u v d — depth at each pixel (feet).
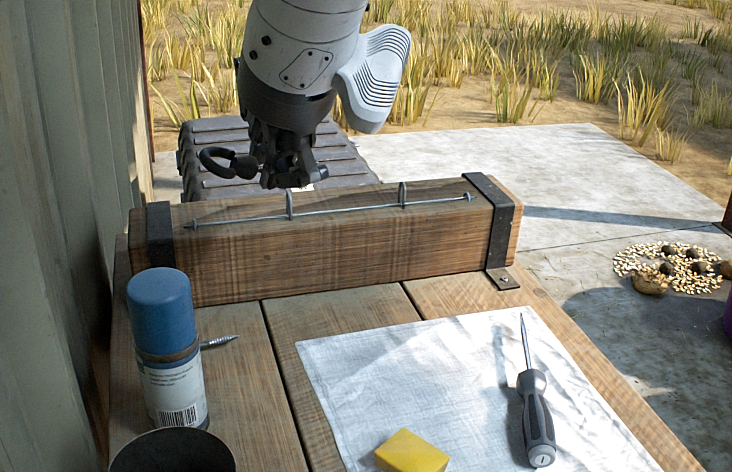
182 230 2.234
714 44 21.473
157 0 23.074
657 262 8.061
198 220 2.301
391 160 10.767
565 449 1.791
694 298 7.468
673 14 27.683
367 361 2.117
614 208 9.534
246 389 1.985
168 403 1.689
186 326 1.619
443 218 2.438
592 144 11.881
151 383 1.661
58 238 2.016
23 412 1.368
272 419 1.878
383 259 2.453
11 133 1.160
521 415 1.912
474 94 14.273
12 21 1.609
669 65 18.263
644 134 11.837
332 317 2.325
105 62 3.883
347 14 1.219
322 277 2.415
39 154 1.831
